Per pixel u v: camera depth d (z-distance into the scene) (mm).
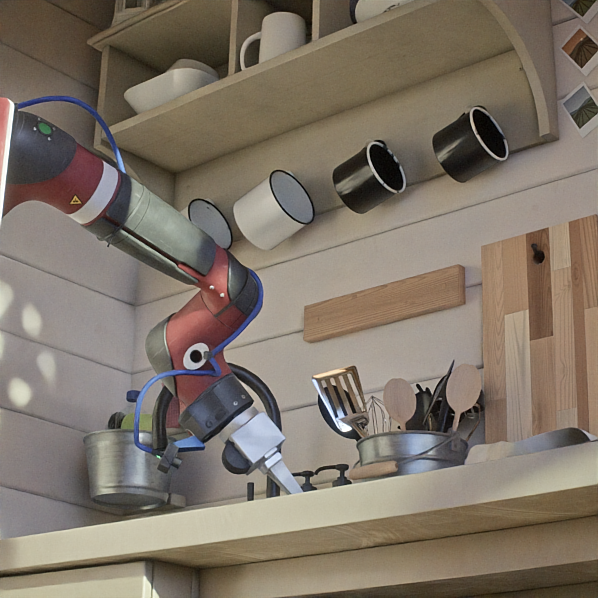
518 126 2331
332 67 2455
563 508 1513
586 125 2255
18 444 2548
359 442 2153
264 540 1705
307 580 1782
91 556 1861
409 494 1552
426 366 2333
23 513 2522
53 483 2592
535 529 1588
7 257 2629
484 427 2224
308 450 2450
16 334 2604
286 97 2560
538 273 2206
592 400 2077
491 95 2388
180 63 2720
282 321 2577
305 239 2597
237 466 2056
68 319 2708
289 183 2596
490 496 1483
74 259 2753
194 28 2741
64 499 2606
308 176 2619
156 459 2513
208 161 2815
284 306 2585
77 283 2751
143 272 2871
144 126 2676
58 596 1928
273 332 2584
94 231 1921
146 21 2718
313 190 2600
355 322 2434
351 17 2373
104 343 2768
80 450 2661
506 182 2332
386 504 1569
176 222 1963
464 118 2291
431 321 2353
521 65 2363
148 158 2804
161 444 2353
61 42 2847
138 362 2803
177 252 1963
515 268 2237
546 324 2169
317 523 1625
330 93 2543
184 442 2061
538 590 2023
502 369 2199
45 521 2558
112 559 1862
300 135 2664
